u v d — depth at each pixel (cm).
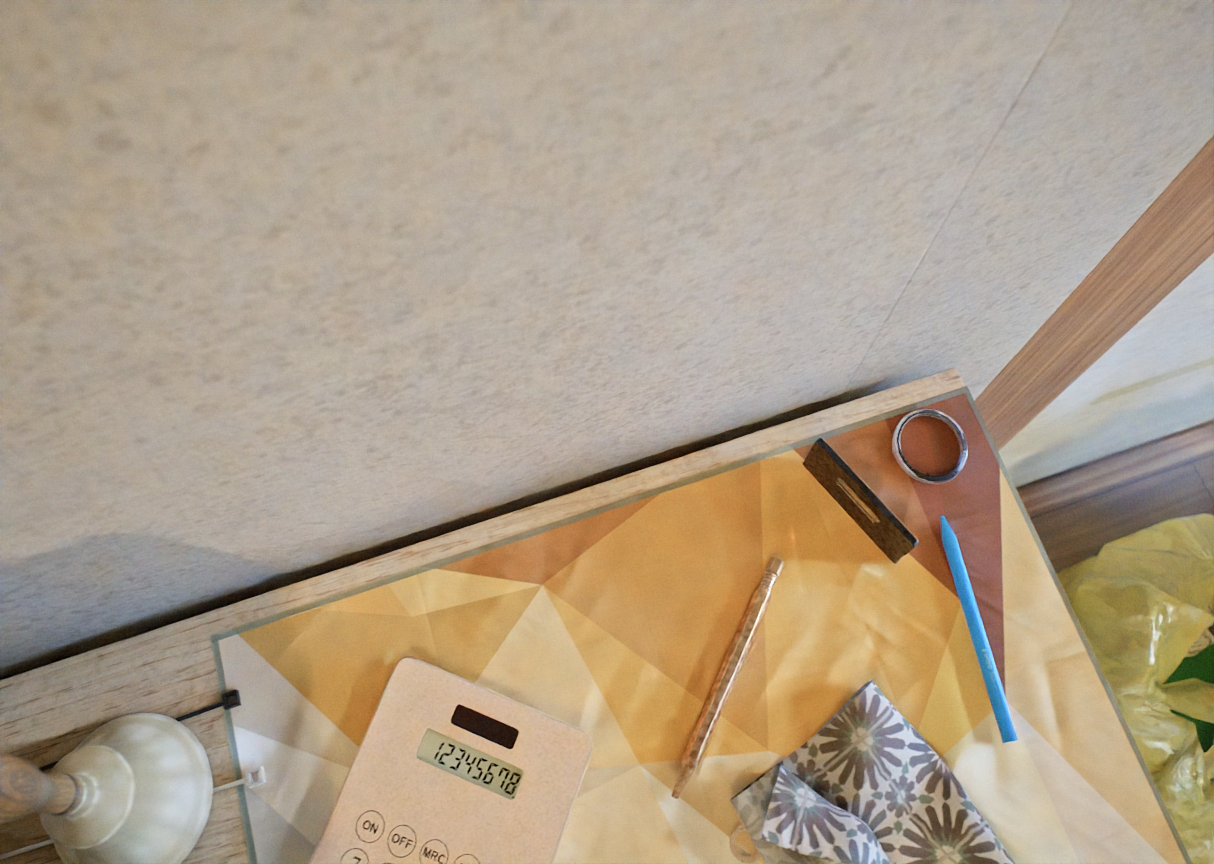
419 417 44.4
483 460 51.6
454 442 48.2
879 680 53.8
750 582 55.5
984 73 34.7
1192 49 38.0
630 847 50.7
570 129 29.9
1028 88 36.6
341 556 57.6
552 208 33.3
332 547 55.7
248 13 22.4
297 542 53.2
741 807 50.1
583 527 56.5
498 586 55.2
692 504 57.0
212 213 28.0
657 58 28.4
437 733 51.8
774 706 53.2
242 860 50.3
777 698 53.4
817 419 59.0
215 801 51.3
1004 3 31.5
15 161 24.0
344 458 45.6
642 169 33.0
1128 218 51.4
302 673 53.5
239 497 45.6
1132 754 52.7
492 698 52.2
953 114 36.5
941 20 31.2
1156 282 62.7
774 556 56.1
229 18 22.4
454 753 51.4
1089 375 93.9
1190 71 39.5
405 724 51.7
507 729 51.9
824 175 37.3
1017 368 69.8
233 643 54.0
